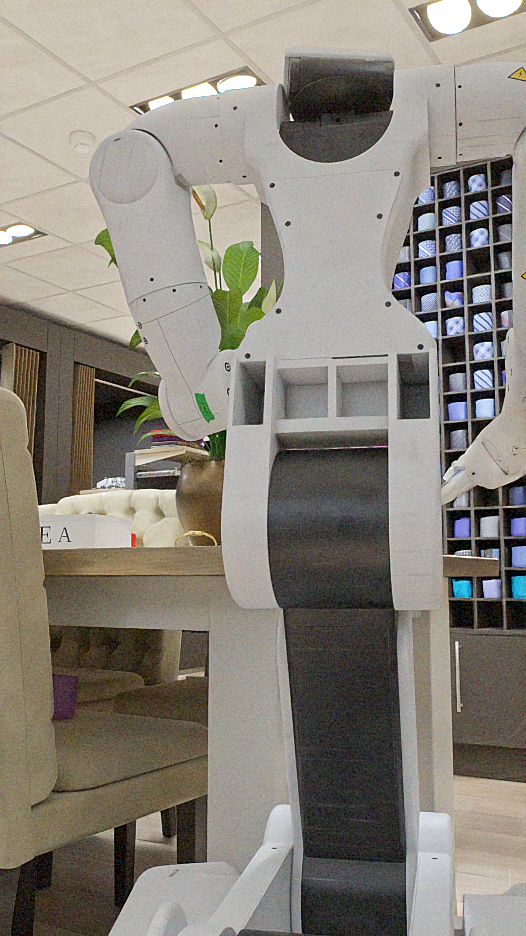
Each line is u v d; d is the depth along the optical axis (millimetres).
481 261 3508
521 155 899
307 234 878
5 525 1156
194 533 1434
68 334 6355
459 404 3347
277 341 855
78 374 6440
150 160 953
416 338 826
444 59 3204
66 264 5301
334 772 879
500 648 3152
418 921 719
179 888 982
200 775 1488
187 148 953
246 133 924
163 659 2421
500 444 1305
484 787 3039
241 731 1267
